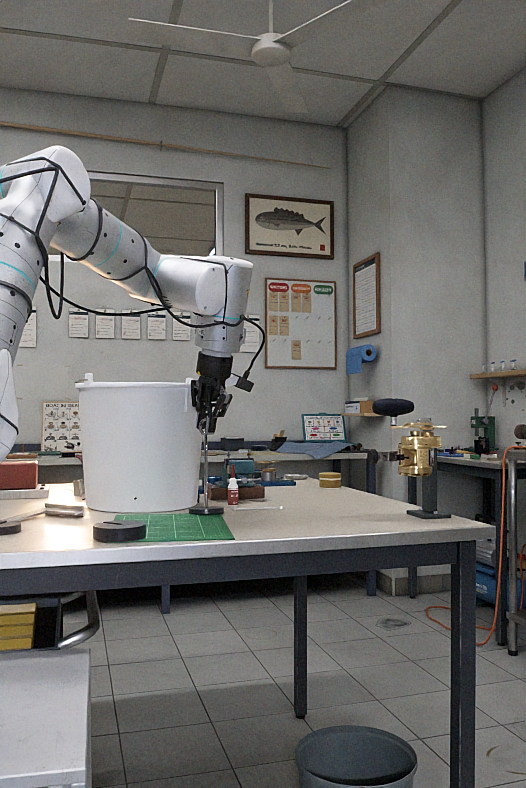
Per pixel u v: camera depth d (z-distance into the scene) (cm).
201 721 214.8
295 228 416.8
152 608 342.4
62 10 300.5
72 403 375.3
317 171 423.5
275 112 408.3
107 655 274.8
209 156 404.1
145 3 296.3
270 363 409.8
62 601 139.9
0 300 83.0
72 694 85.7
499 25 312.6
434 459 131.3
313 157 423.0
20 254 86.9
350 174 423.6
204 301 125.5
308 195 421.3
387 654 275.2
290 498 167.7
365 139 401.6
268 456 346.1
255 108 402.8
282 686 243.1
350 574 415.1
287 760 190.1
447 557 125.8
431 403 374.1
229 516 138.3
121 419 141.8
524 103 351.1
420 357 373.0
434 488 136.7
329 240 423.0
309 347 417.2
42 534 117.1
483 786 174.6
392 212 370.7
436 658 269.9
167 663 265.9
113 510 143.4
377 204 385.7
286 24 313.7
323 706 225.9
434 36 323.1
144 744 199.1
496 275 376.1
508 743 197.9
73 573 106.8
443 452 360.7
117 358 385.5
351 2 239.5
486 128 384.6
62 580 106.3
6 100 372.0
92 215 110.0
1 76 360.0
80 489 171.1
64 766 67.7
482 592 327.3
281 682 246.8
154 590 377.9
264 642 290.9
